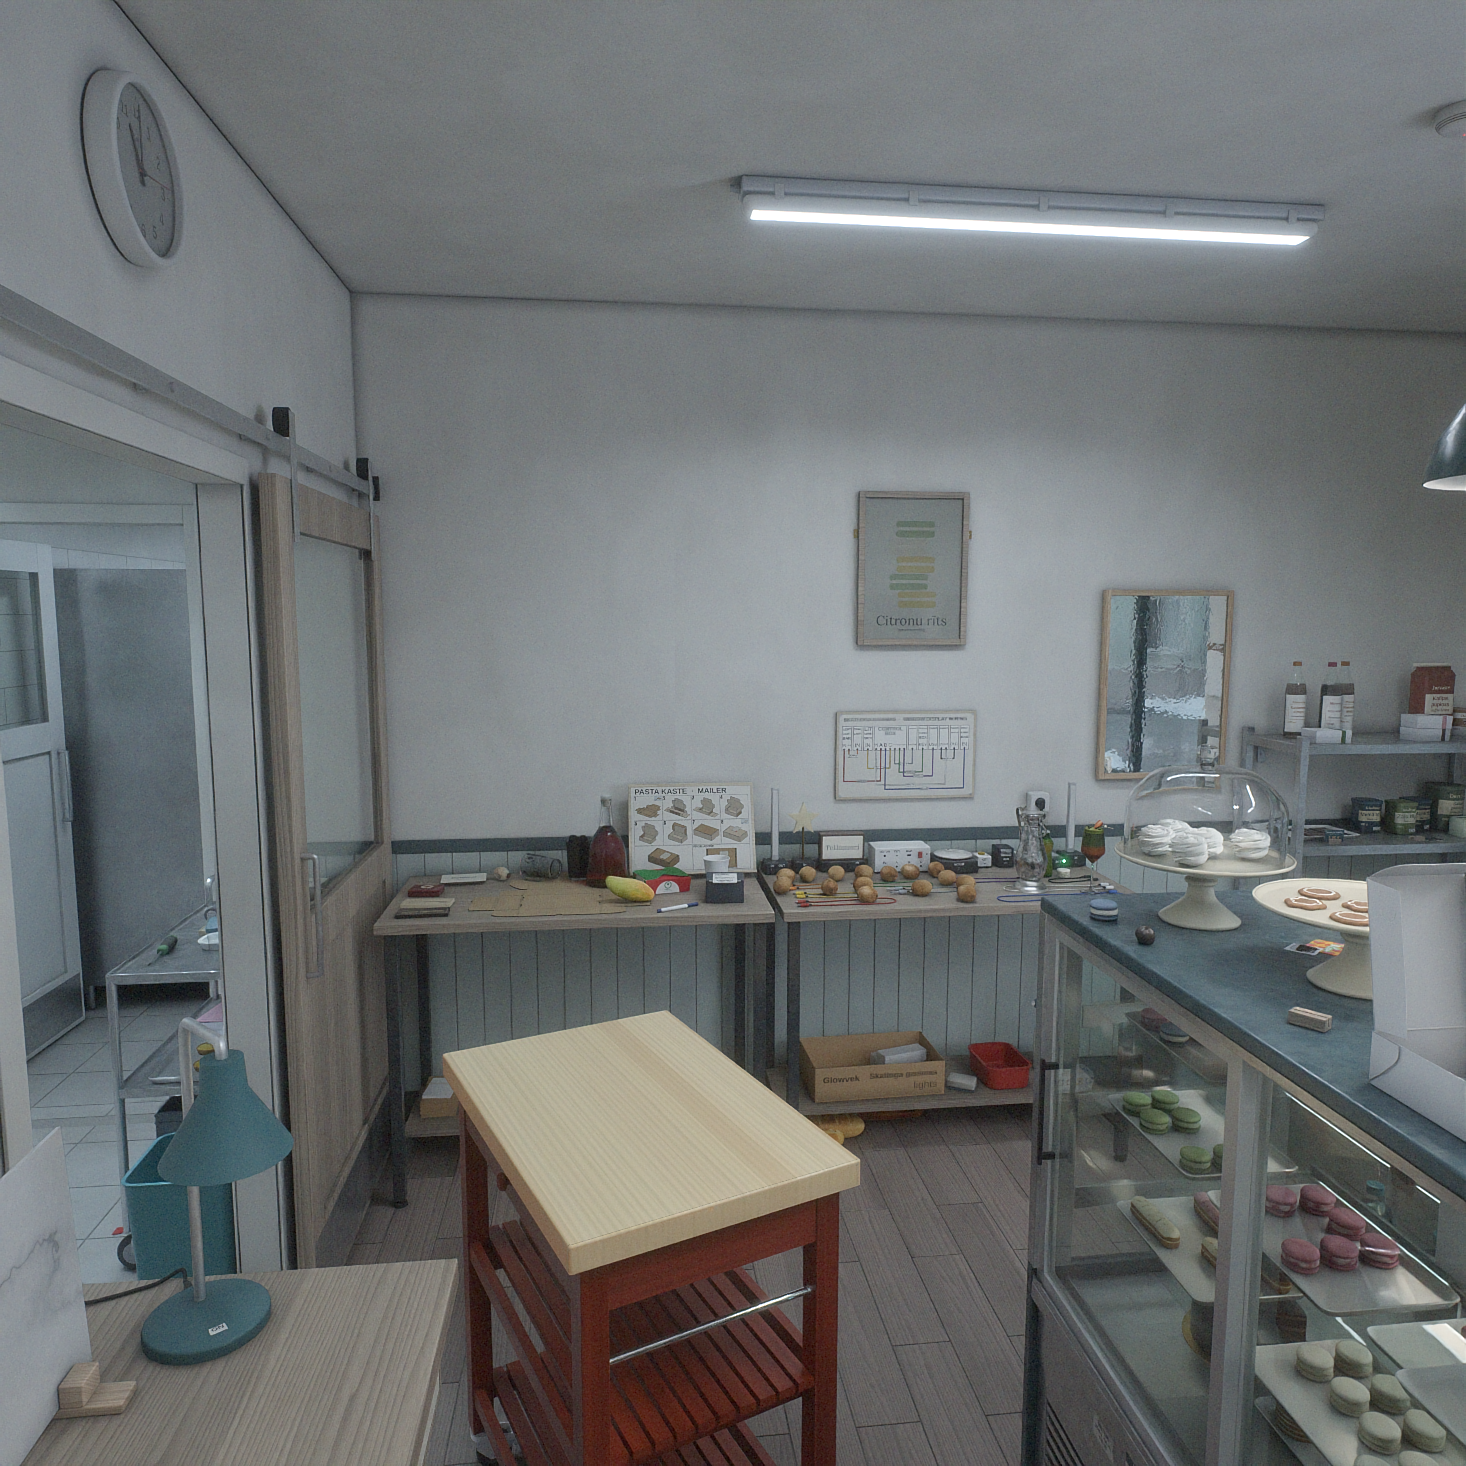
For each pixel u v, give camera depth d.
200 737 3.557
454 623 3.625
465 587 3.616
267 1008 2.549
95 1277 2.906
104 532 5.245
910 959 3.961
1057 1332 1.885
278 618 2.466
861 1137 3.689
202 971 2.843
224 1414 1.214
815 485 3.719
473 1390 2.208
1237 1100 1.346
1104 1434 1.737
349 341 3.442
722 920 3.236
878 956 3.945
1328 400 3.911
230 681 2.450
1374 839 3.848
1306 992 1.446
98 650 4.663
